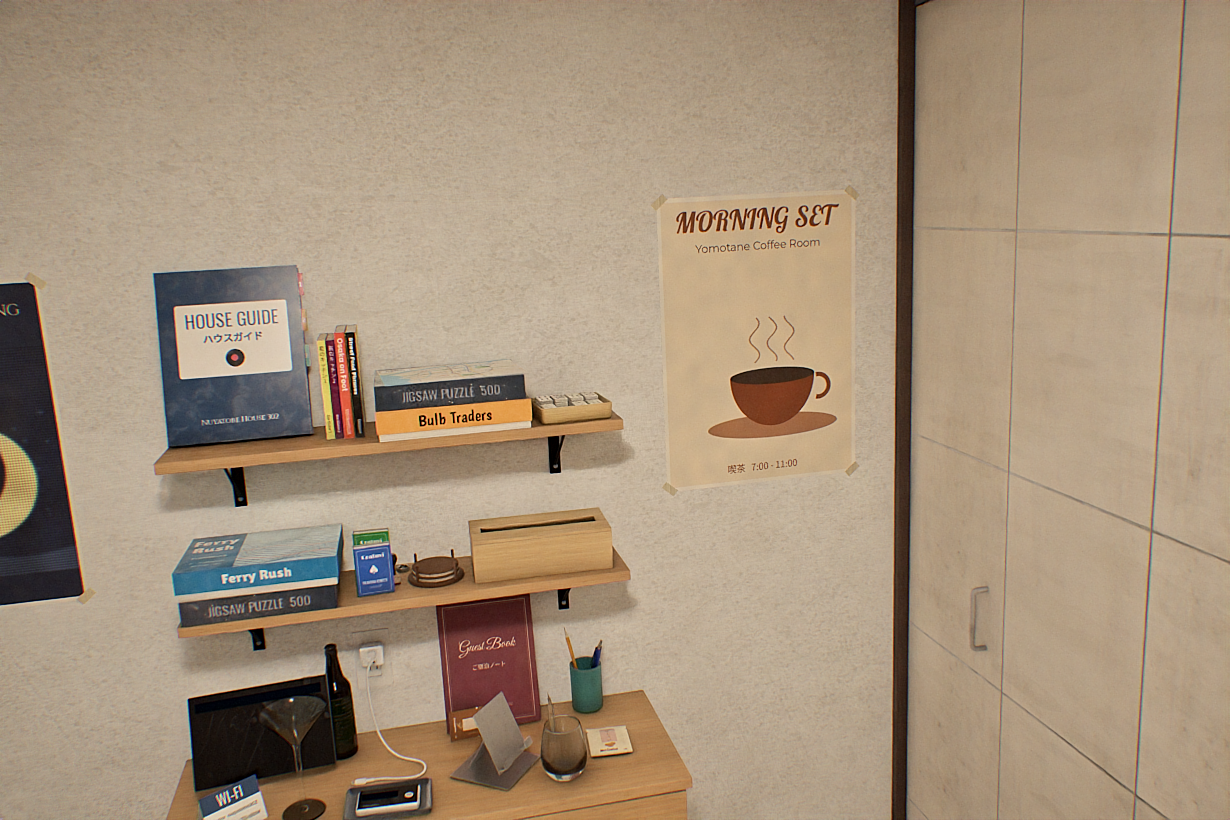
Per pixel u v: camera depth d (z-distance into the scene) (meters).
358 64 1.793
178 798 1.813
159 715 1.930
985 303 1.833
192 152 1.760
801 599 2.190
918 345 2.078
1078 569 1.646
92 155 1.727
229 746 1.801
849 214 2.049
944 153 1.919
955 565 2.015
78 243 1.747
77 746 1.907
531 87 1.866
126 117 1.728
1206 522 1.374
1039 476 1.724
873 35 1.991
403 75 1.813
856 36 1.984
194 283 1.769
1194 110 1.330
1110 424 1.541
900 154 2.033
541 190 1.905
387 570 1.819
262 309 1.790
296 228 1.821
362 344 1.885
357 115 1.809
